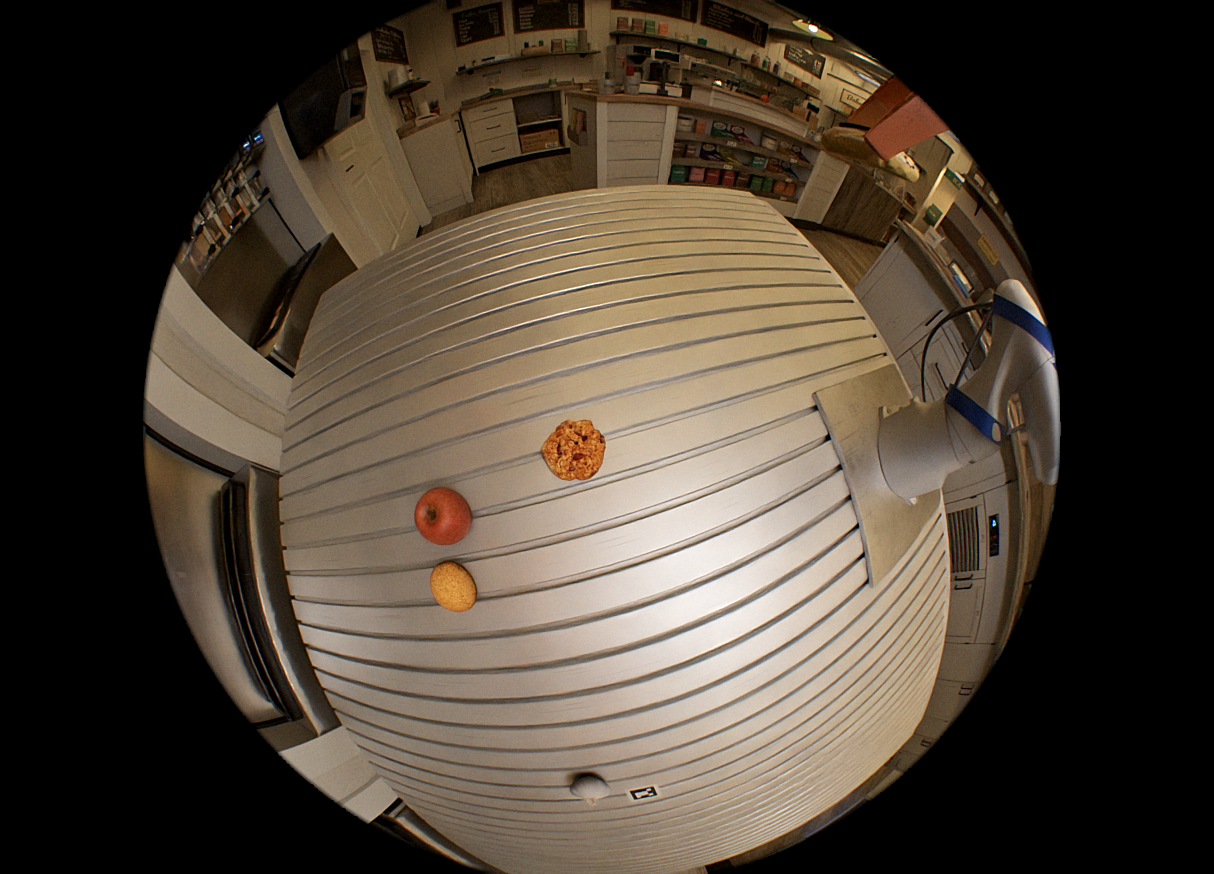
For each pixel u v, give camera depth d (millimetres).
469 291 412
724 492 305
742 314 395
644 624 257
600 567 280
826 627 236
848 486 299
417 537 284
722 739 187
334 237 550
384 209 1079
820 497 299
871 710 142
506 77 1164
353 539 286
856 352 382
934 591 211
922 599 213
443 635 253
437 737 177
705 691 222
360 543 275
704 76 1150
